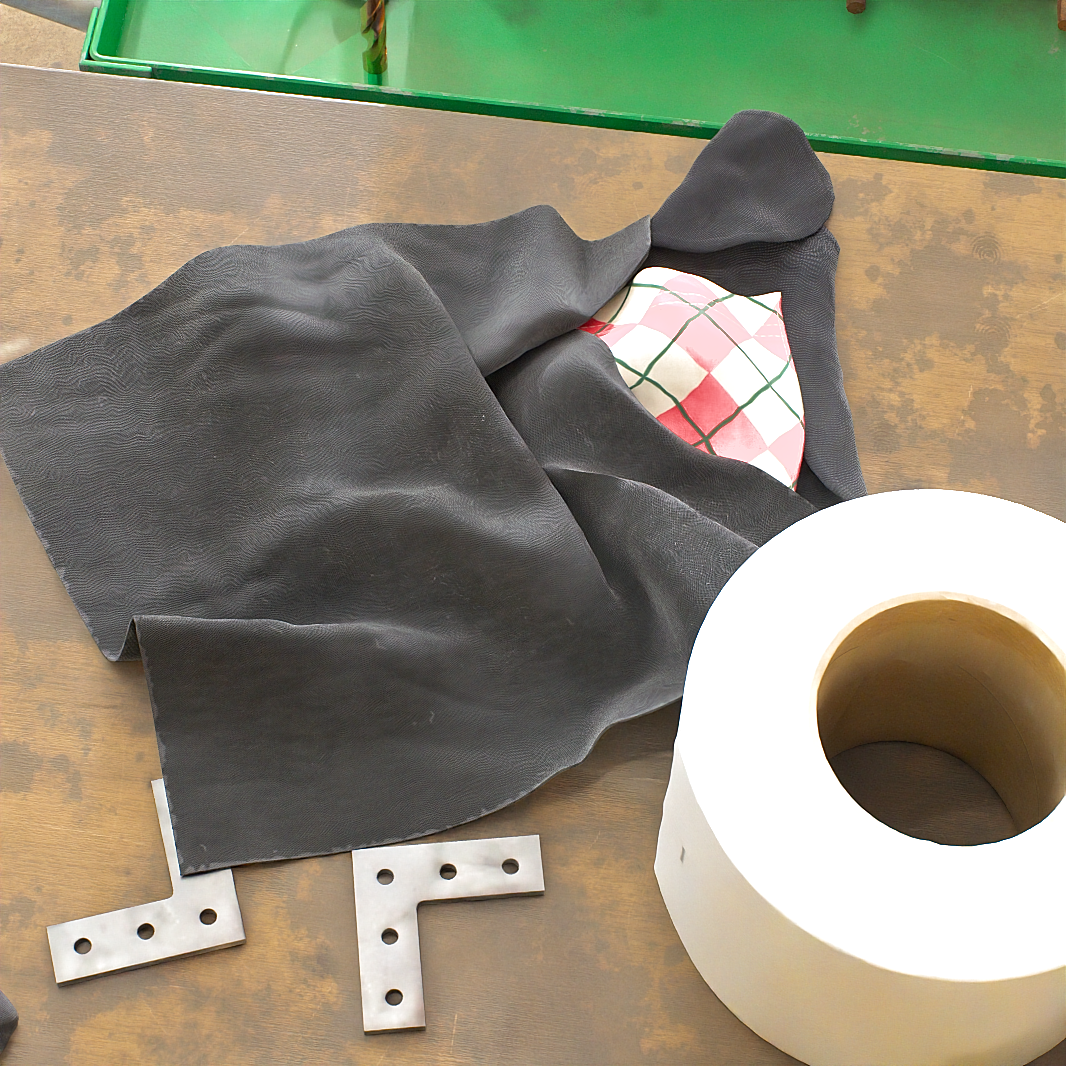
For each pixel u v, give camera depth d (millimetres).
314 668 859
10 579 892
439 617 885
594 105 1091
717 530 877
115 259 954
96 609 885
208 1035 817
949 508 790
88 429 918
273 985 826
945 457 921
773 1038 812
